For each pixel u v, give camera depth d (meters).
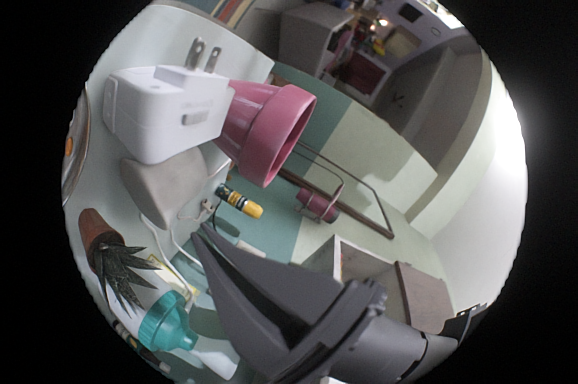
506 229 0.368
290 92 0.146
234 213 0.511
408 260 0.811
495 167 0.705
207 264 0.062
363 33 2.898
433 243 1.344
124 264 0.063
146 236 0.159
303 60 1.144
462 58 1.142
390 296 0.321
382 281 0.389
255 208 0.382
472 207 0.970
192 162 0.130
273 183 0.769
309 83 1.188
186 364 0.095
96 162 0.052
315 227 0.663
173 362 0.079
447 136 1.732
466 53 0.906
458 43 0.878
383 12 1.850
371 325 0.053
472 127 0.838
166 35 0.053
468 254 0.784
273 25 1.093
